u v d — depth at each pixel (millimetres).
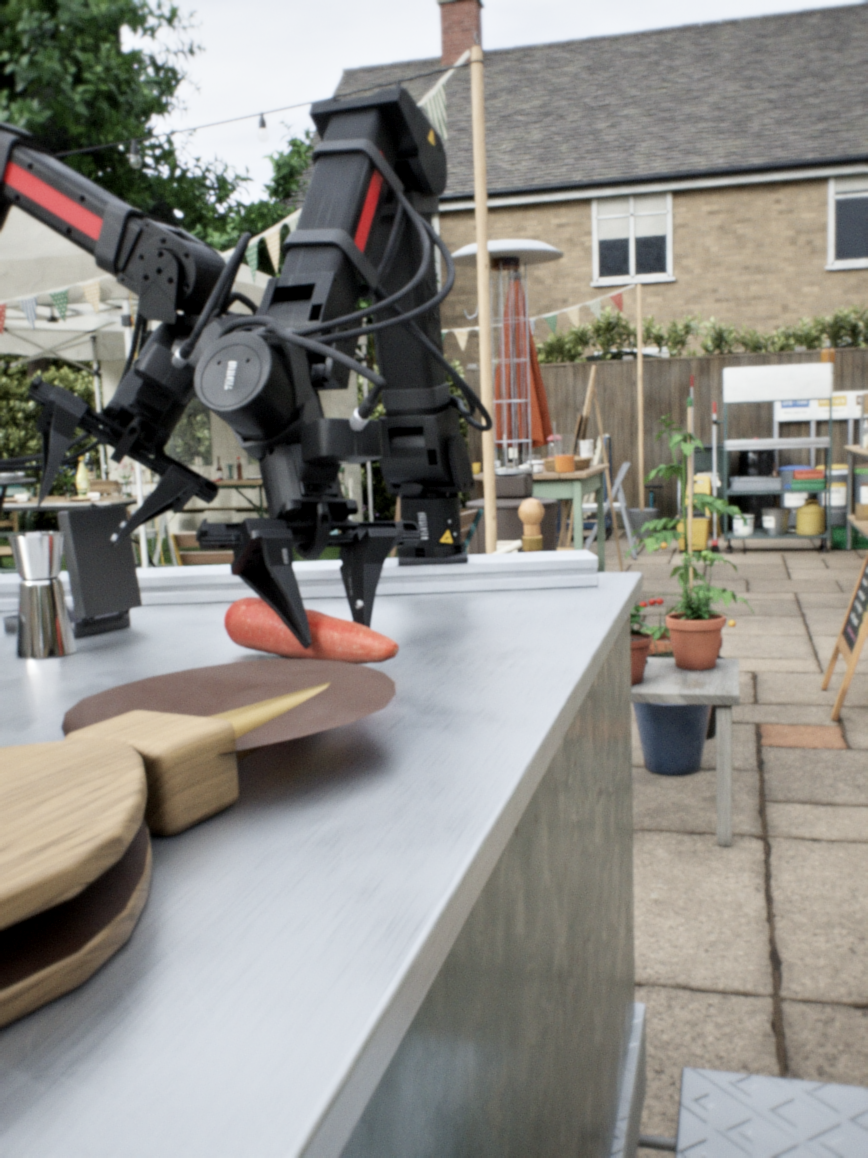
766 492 9362
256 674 641
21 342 10643
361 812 481
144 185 15766
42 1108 276
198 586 1102
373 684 601
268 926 373
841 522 11073
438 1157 422
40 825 363
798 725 4202
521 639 855
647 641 3085
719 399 11605
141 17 16099
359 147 915
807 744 3957
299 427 811
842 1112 730
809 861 2923
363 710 547
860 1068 1993
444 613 987
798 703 4519
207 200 17380
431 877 409
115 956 356
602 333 12428
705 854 2996
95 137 14821
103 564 940
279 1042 302
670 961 2412
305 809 488
